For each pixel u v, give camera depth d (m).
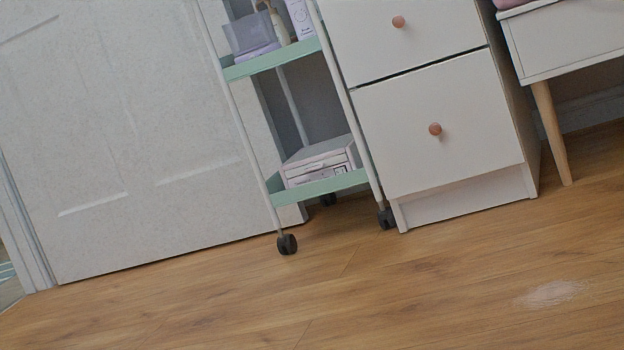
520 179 1.669
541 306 1.152
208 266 2.108
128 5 2.156
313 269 1.751
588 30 1.544
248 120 2.136
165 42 2.151
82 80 2.276
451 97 1.629
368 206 2.121
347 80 1.685
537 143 1.970
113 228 2.382
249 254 2.078
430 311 1.292
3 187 2.508
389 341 1.236
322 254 1.839
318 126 2.269
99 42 2.217
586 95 2.018
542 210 1.571
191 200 2.264
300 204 2.176
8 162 2.446
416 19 1.607
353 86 1.685
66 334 1.938
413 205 1.756
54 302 2.336
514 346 1.065
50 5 2.236
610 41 1.537
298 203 2.166
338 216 2.133
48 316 2.189
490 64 1.587
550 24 1.561
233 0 2.240
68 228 2.439
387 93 1.667
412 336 1.223
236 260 2.066
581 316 1.073
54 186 2.416
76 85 2.286
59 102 2.319
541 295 1.189
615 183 1.559
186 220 2.288
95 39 2.218
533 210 1.592
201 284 1.958
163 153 2.251
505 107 1.602
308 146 2.072
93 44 2.225
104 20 2.195
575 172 1.734
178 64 2.157
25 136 2.398
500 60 1.687
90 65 2.247
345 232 1.953
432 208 1.745
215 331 1.577
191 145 2.215
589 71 2.006
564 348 1.005
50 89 2.317
